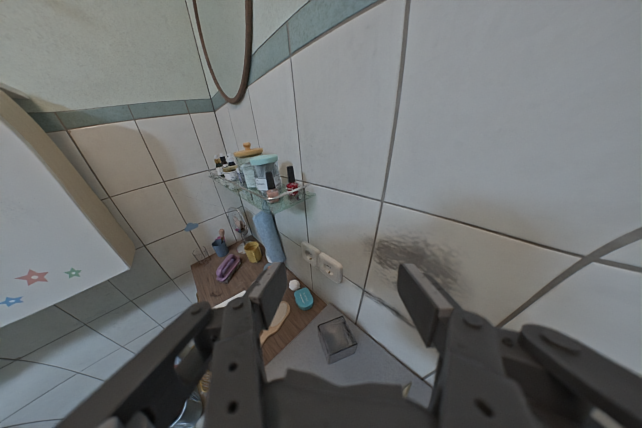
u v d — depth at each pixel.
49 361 0.528
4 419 0.511
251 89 0.394
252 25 0.295
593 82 0.085
